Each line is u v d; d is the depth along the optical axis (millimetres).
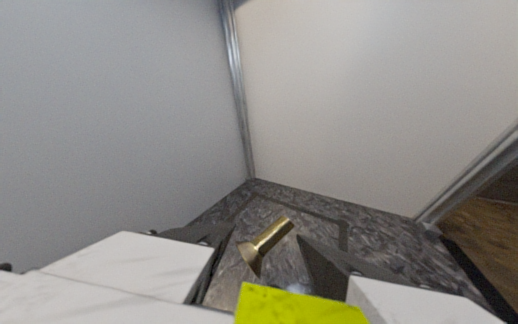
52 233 187
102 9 180
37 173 167
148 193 281
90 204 212
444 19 195
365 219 373
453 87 222
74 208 199
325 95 323
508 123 213
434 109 245
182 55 277
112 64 199
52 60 158
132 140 239
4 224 156
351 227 350
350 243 308
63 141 178
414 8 203
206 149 387
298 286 237
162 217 320
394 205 375
